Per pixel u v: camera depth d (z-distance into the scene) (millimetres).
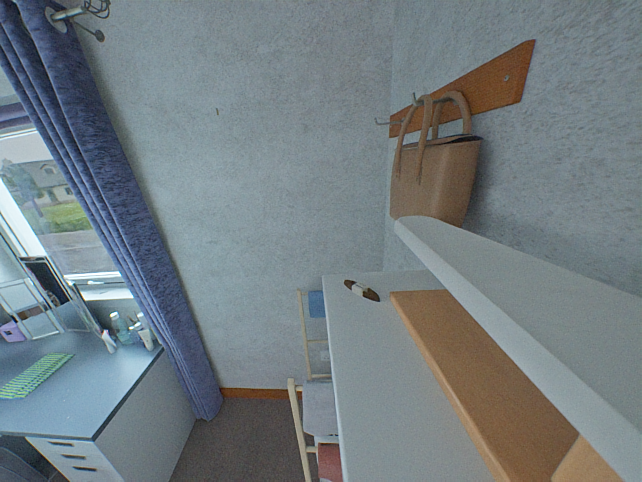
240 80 810
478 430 152
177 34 777
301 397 1478
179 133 910
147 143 941
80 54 775
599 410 84
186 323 1245
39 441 872
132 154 968
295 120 841
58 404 954
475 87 375
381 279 373
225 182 969
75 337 1381
